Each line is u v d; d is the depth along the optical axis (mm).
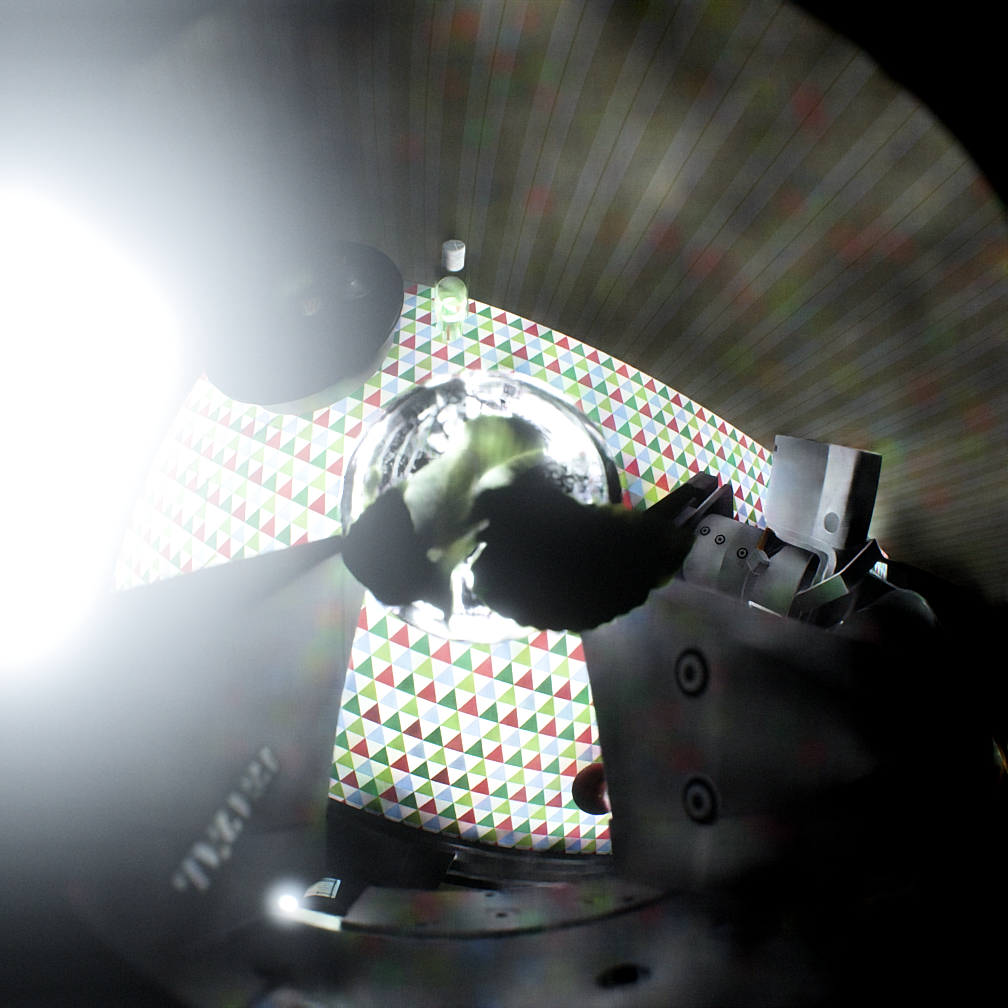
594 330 495
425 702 294
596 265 377
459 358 373
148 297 683
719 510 244
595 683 76
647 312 418
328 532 312
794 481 152
